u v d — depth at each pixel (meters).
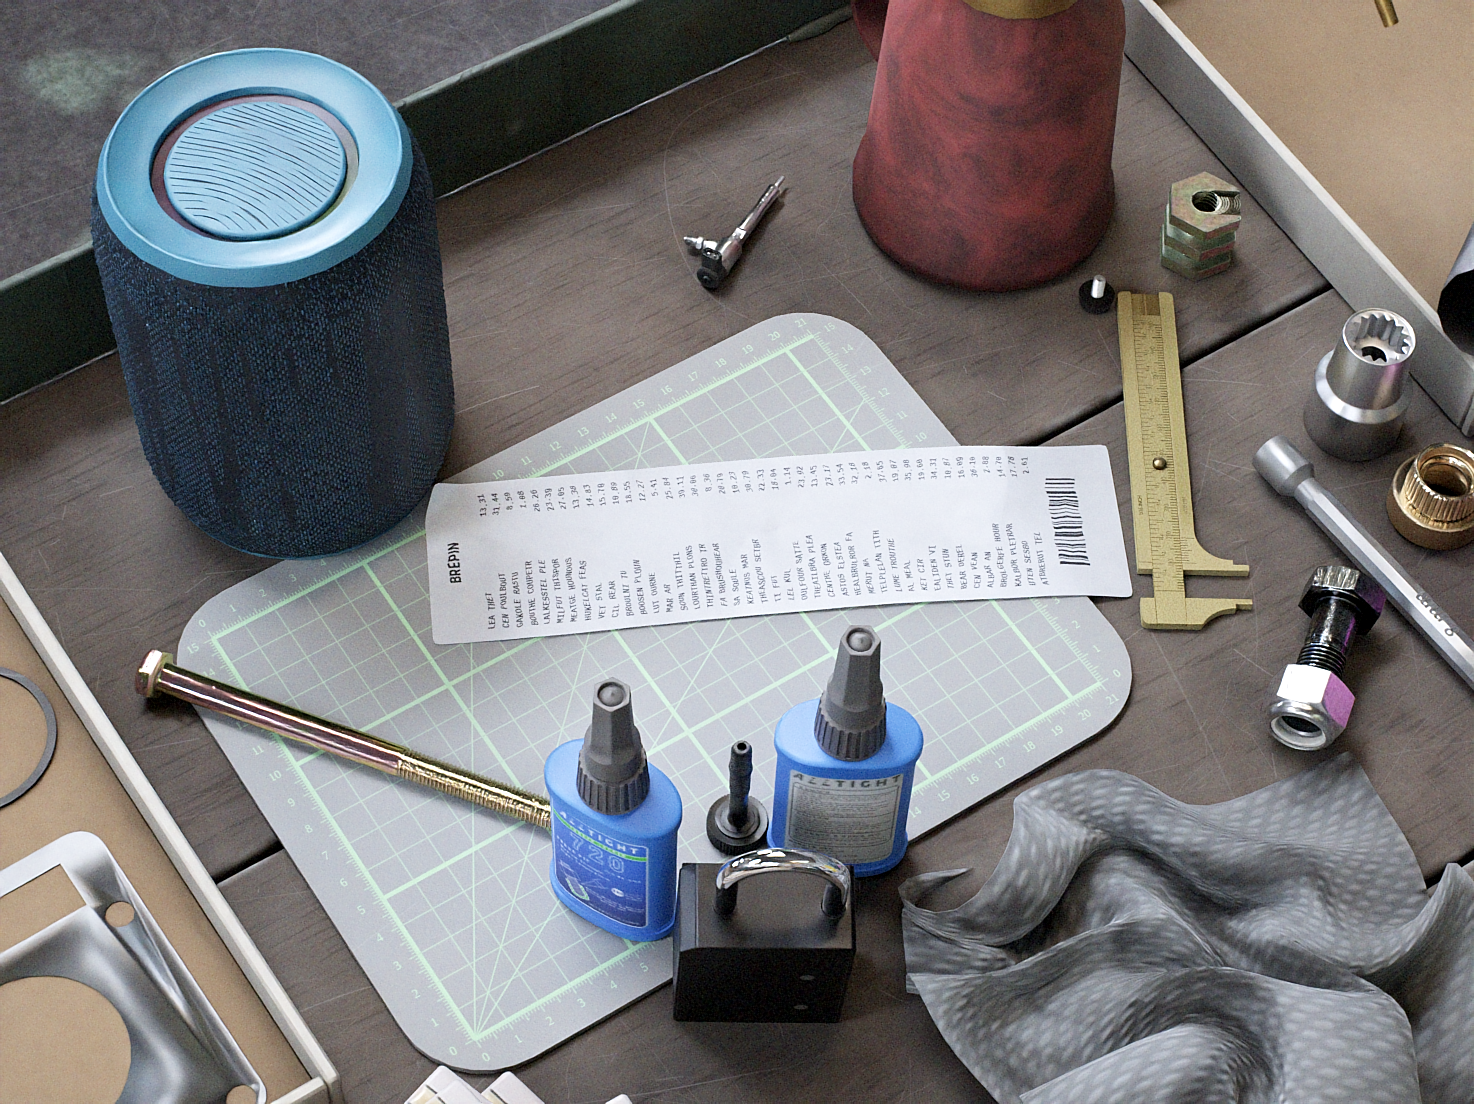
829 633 0.888
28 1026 0.809
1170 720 0.879
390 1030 0.817
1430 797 0.867
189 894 0.832
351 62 1.743
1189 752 0.873
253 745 0.861
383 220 0.801
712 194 0.983
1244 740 0.876
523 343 0.947
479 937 0.830
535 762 0.861
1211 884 0.830
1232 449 0.933
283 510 0.864
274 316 0.796
